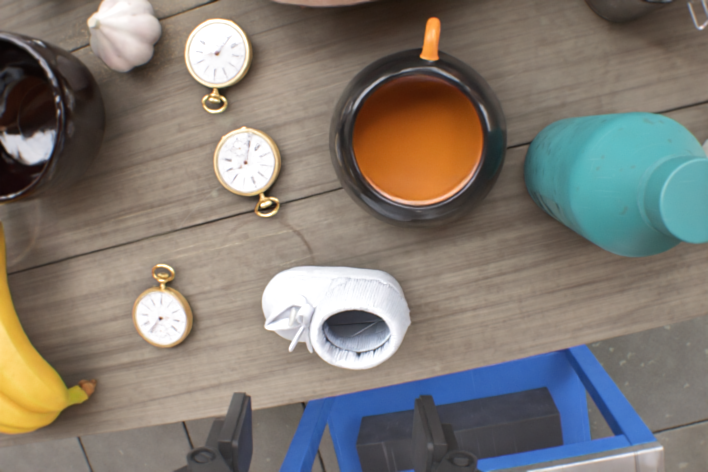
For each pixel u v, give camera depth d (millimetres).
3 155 399
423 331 417
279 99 398
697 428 1164
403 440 889
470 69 343
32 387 371
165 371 445
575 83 376
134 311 427
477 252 403
